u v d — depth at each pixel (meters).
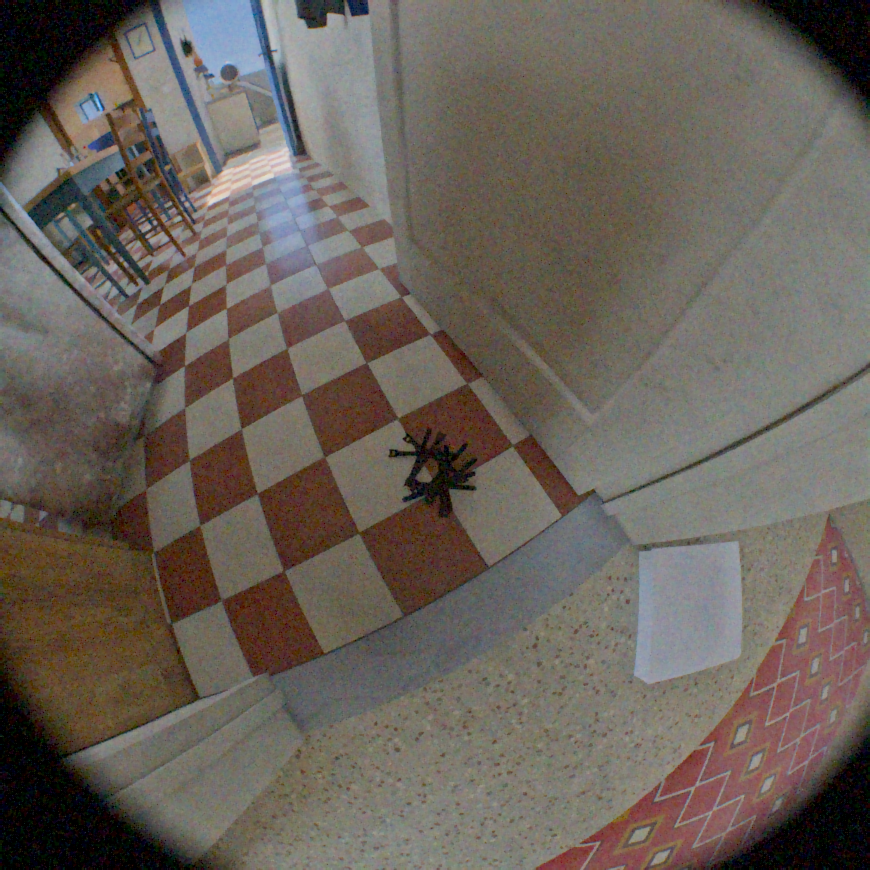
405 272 0.824
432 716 0.406
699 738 0.327
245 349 0.788
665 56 0.091
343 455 0.649
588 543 0.574
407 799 0.304
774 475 0.227
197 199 1.610
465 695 0.430
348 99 0.756
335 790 0.300
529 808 0.291
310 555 0.545
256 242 1.099
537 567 0.552
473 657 0.468
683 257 0.202
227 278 0.972
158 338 0.826
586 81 0.154
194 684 0.369
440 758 0.360
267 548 0.543
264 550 0.540
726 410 0.231
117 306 0.959
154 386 0.718
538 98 0.202
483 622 0.501
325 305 0.870
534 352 0.516
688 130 0.124
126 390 0.579
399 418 0.697
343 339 0.803
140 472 0.588
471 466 0.648
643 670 0.412
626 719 0.384
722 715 0.346
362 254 1.004
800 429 0.178
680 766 0.296
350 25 0.427
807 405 0.171
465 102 0.273
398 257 0.806
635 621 0.490
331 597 0.510
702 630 0.424
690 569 0.490
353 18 0.394
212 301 0.906
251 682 0.360
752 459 0.243
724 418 0.275
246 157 2.206
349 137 0.965
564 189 0.265
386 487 0.621
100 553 0.341
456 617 0.505
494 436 0.682
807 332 0.129
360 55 0.512
